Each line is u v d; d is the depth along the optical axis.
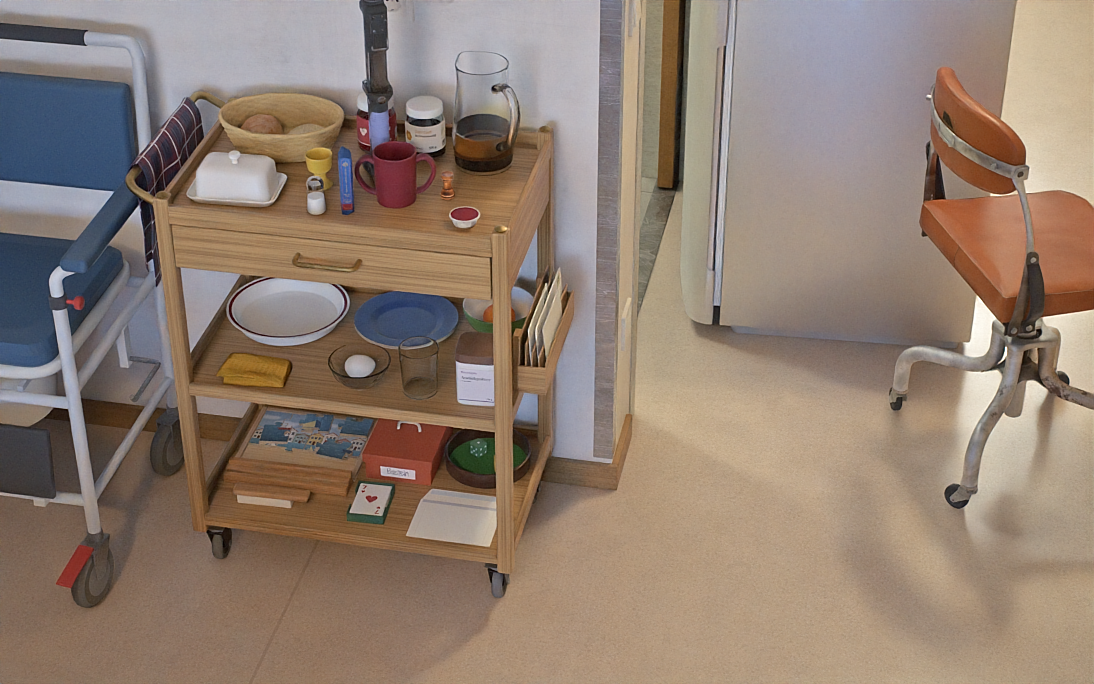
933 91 3.803
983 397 4.297
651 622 3.696
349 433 3.978
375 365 3.619
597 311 3.831
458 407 3.548
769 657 3.609
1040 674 3.559
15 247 3.809
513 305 3.784
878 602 3.733
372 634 3.681
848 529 3.920
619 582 3.795
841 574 3.804
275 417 4.040
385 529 3.739
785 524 3.936
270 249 3.404
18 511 4.015
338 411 3.561
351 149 3.621
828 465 4.099
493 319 3.376
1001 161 3.557
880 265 4.341
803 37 4.084
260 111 3.673
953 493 3.956
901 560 3.836
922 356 4.123
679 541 3.897
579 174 3.681
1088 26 5.928
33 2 3.753
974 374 4.373
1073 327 4.528
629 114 3.731
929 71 4.079
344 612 3.735
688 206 4.417
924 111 4.128
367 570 3.838
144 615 3.737
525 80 3.602
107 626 3.713
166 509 4.012
